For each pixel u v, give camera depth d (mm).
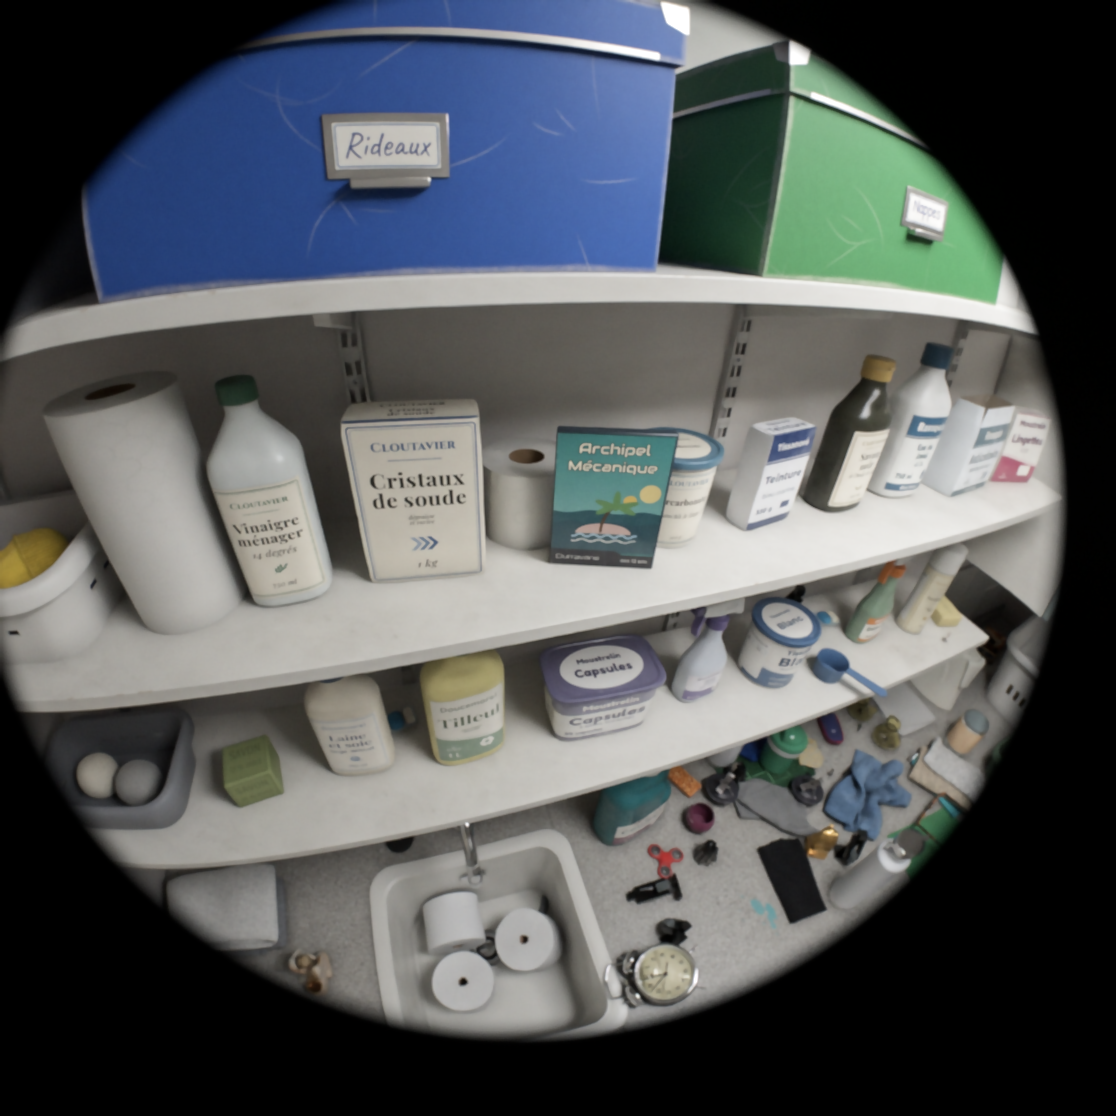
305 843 574
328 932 781
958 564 798
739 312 609
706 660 731
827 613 935
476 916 924
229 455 381
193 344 471
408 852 928
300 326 493
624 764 686
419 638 434
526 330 561
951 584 1223
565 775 672
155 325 241
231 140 217
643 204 293
